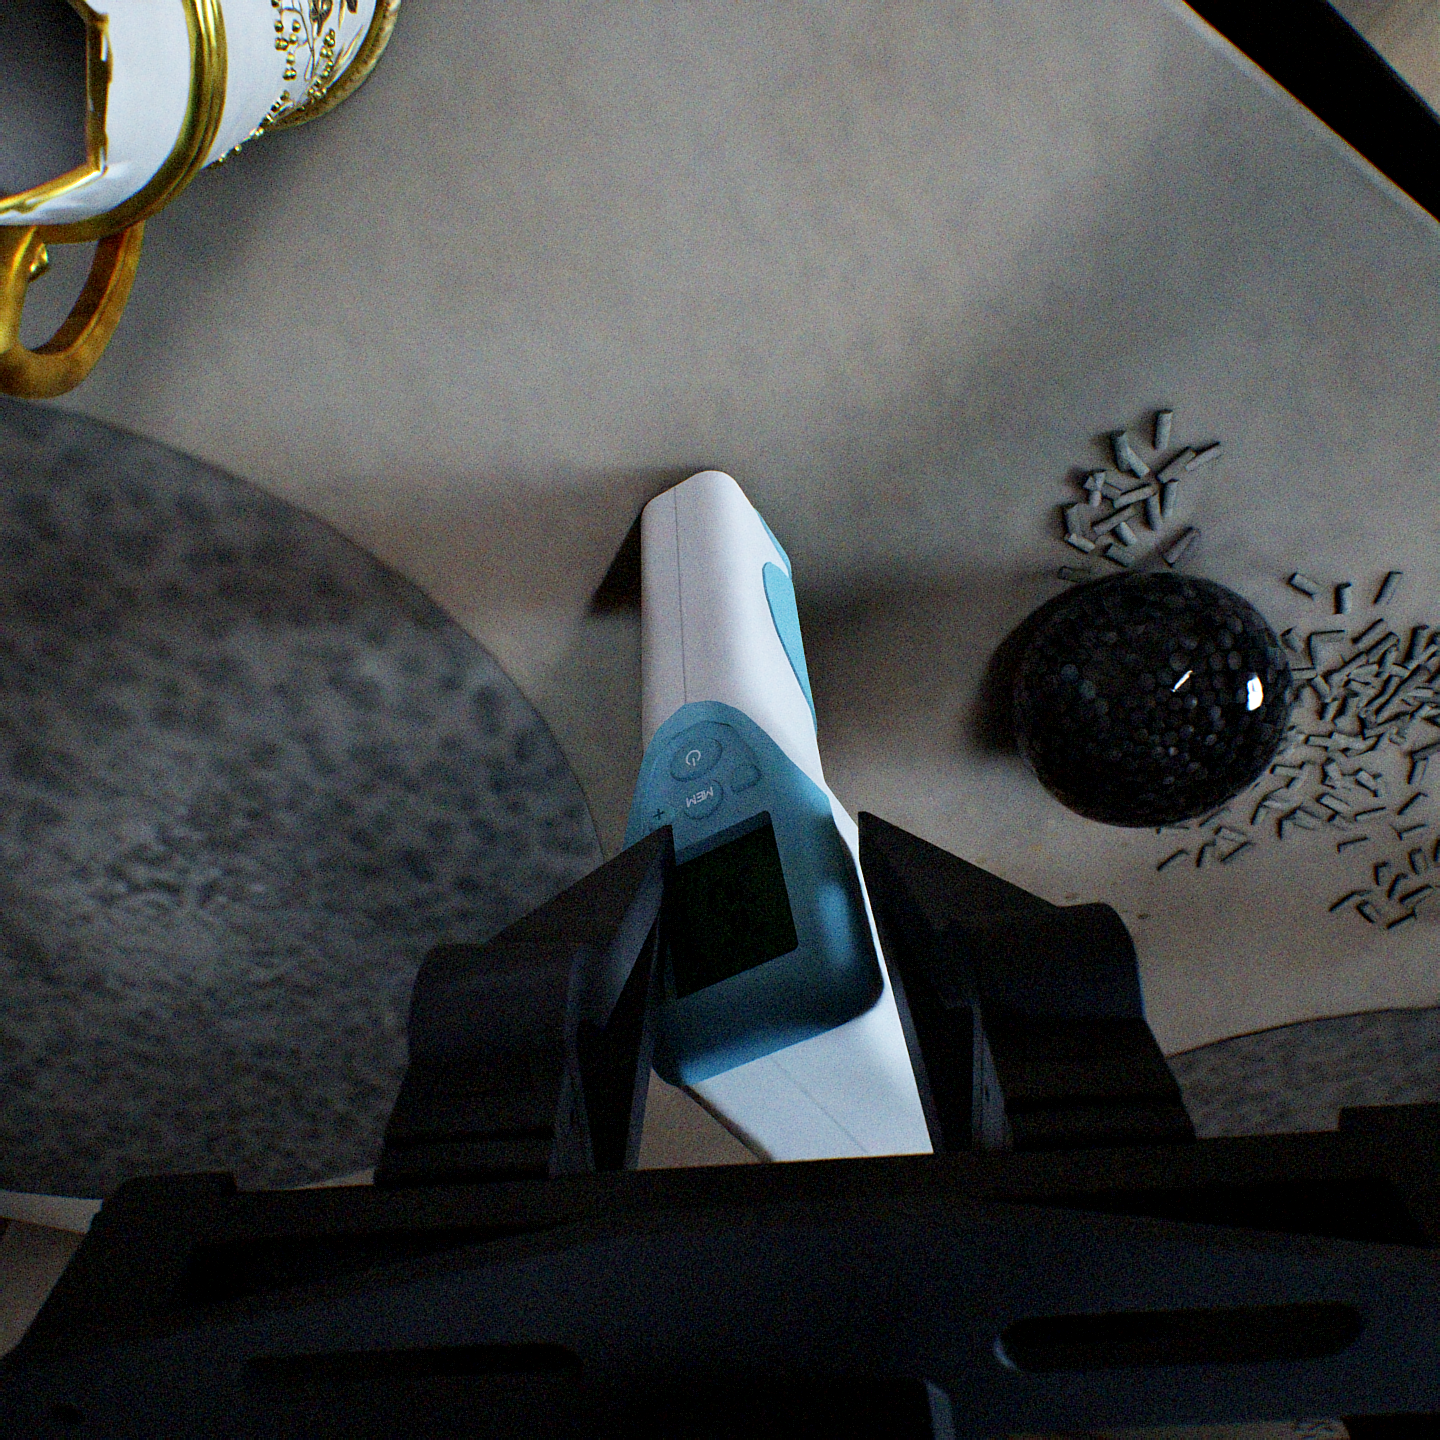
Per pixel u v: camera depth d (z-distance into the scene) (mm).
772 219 267
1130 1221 104
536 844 383
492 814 373
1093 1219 103
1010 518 321
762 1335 107
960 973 149
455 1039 143
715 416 297
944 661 351
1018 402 299
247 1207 126
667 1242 102
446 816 373
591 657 342
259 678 334
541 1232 105
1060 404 300
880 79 250
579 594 328
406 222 263
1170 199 270
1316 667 361
